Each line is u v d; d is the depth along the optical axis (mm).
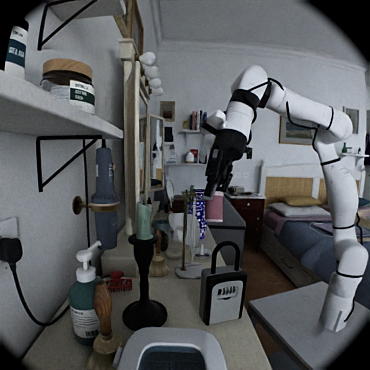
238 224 1672
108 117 789
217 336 360
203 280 392
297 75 2540
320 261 1413
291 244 1815
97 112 675
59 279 457
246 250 2629
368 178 2795
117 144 924
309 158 2722
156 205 1406
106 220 528
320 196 2744
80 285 320
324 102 2593
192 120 2470
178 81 2573
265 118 2641
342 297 591
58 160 454
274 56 2504
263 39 2297
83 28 515
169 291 498
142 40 1290
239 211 2457
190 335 243
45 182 381
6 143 295
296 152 2710
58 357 293
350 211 574
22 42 184
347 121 532
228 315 394
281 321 687
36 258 376
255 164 2741
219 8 1802
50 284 419
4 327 270
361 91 2549
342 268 586
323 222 2027
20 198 334
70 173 512
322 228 1716
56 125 252
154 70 898
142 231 368
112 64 795
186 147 2709
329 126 527
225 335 362
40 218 392
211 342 233
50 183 426
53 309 424
